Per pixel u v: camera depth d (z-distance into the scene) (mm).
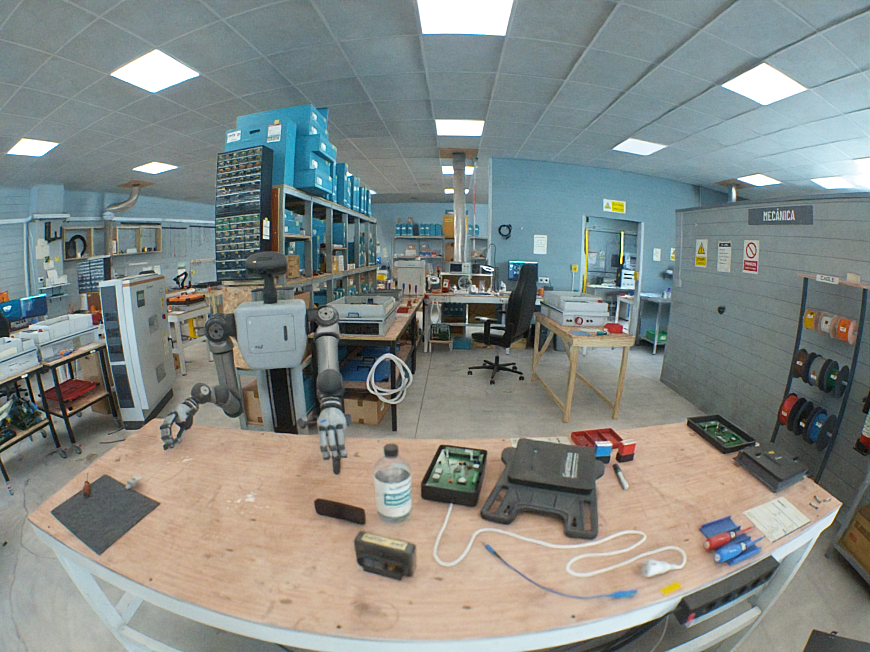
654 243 5397
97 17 835
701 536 630
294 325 1398
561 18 1601
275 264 1311
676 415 3031
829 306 1462
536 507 797
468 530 765
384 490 758
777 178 3381
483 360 4646
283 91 2681
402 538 736
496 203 5432
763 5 769
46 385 2922
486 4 1549
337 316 1480
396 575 608
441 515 820
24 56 665
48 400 1919
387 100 3124
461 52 2184
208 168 4920
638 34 1564
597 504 825
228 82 2275
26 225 2910
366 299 3282
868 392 1058
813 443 1518
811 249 1607
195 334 5486
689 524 682
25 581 627
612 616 484
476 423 3078
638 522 732
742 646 713
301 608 514
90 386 2224
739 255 2506
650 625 610
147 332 2592
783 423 1710
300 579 585
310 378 2931
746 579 470
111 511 614
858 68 627
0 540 713
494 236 5547
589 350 5457
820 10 492
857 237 1131
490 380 4011
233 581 541
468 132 4119
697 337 3236
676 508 754
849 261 1236
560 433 2860
